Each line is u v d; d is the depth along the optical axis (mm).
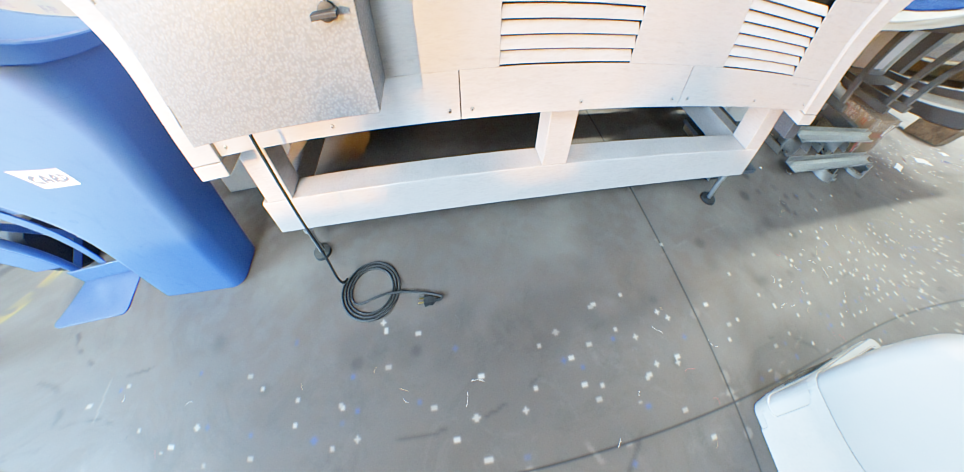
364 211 882
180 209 684
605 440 739
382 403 781
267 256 1029
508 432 751
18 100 382
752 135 930
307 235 1085
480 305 948
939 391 326
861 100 1509
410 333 893
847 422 455
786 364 828
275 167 713
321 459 696
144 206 607
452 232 1104
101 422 664
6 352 769
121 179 532
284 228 867
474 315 929
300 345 858
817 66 647
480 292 973
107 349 784
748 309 941
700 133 1212
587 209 1178
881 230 1170
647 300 963
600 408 783
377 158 1326
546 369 842
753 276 1015
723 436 728
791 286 990
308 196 800
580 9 516
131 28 287
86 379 726
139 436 657
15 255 775
